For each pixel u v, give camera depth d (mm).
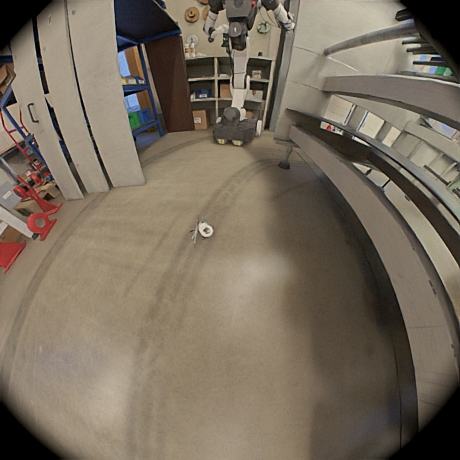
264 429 122
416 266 104
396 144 474
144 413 134
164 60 743
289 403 162
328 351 235
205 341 281
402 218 161
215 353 261
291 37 576
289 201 622
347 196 299
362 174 270
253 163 871
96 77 271
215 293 366
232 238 487
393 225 160
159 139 1376
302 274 395
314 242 472
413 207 705
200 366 238
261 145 1144
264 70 1071
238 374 226
